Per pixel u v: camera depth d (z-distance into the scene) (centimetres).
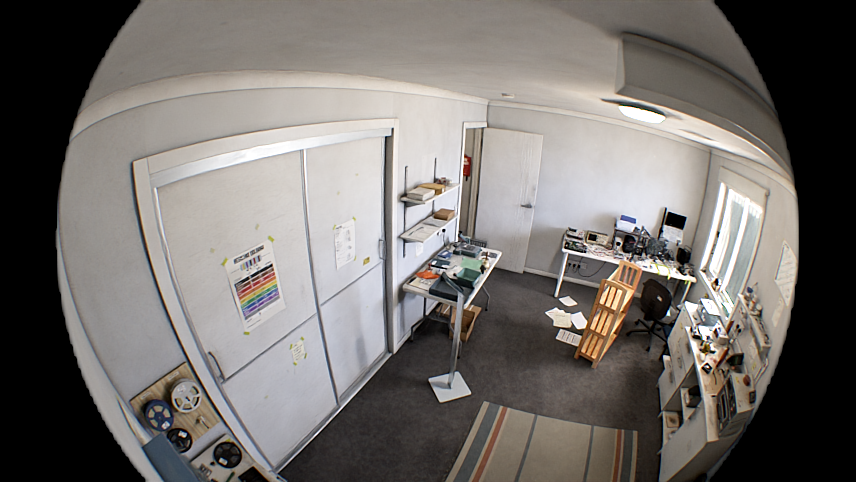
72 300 41.1
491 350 310.2
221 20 37.2
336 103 163.0
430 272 299.8
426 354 303.1
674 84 35.8
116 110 54.5
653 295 277.5
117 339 67.3
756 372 101.1
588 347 279.8
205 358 114.1
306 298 179.2
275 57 85.0
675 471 111.0
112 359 62.5
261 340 149.3
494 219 454.8
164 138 80.6
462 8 46.1
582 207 402.6
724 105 31.1
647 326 315.0
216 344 121.2
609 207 384.3
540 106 378.3
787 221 92.5
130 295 75.6
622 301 243.9
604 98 153.3
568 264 433.7
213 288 117.9
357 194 211.7
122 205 69.0
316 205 177.7
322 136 160.8
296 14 45.1
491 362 293.6
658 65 36.9
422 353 304.2
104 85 33.1
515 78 142.0
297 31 57.7
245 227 130.4
